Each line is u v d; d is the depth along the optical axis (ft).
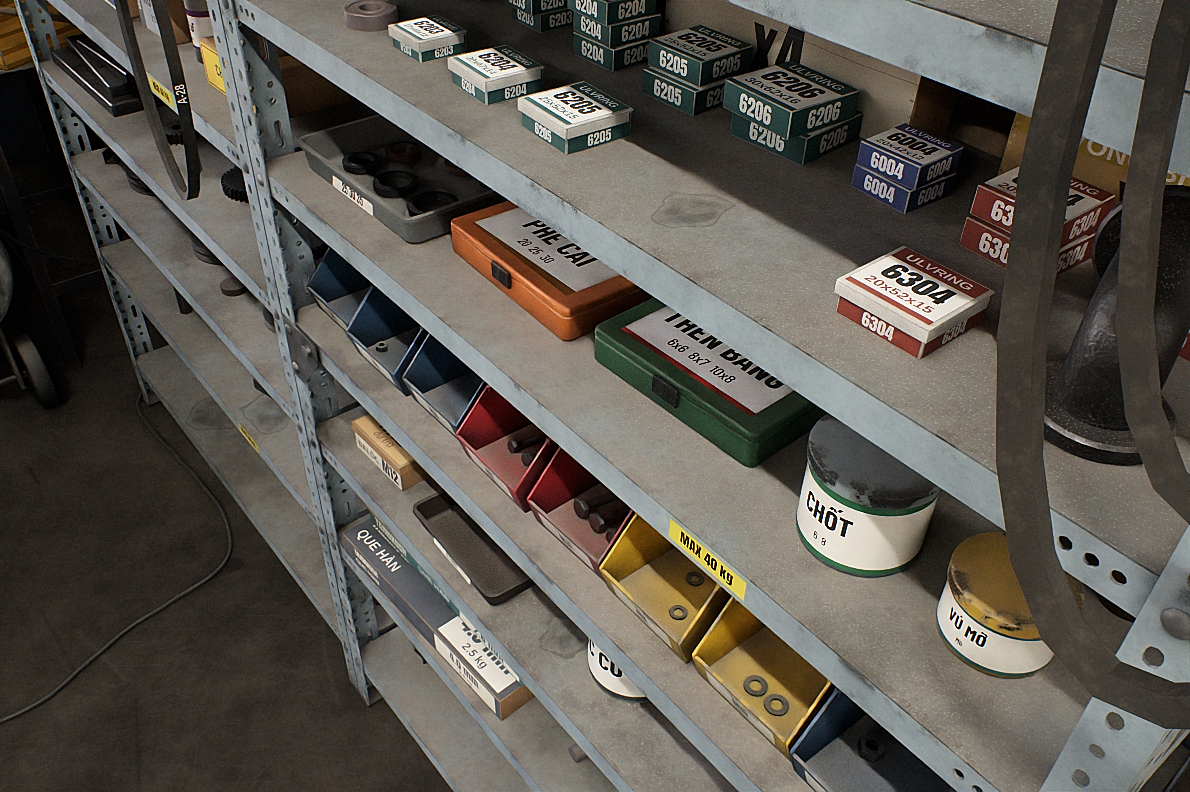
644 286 2.097
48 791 5.215
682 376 2.583
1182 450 1.615
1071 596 1.276
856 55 2.403
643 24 2.764
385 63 2.783
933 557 2.275
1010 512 1.254
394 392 3.715
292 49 3.033
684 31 2.662
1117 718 1.963
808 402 2.515
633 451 2.523
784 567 2.240
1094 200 1.986
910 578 2.225
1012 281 1.128
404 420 3.595
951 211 2.210
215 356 5.944
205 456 6.668
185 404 7.020
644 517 2.465
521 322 2.943
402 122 2.660
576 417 2.619
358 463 4.301
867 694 2.038
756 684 2.760
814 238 2.104
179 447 7.258
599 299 2.855
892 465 2.134
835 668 2.089
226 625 6.056
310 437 4.474
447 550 3.803
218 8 3.347
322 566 5.918
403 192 3.478
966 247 2.084
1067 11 0.970
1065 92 1.007
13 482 6.942
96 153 6.468
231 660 5.865
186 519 6.716
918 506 2.101
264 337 4.982
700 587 3.020
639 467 2.479
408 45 2.789
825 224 2.151
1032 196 1.074
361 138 3.738
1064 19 0.975
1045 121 1.030
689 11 2.798
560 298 2.845
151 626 6.037
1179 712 1.176
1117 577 2.122
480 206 3.336
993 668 2.013
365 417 4.319
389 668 5.383
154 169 5.020
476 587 3.684
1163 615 1.410
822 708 2.467
